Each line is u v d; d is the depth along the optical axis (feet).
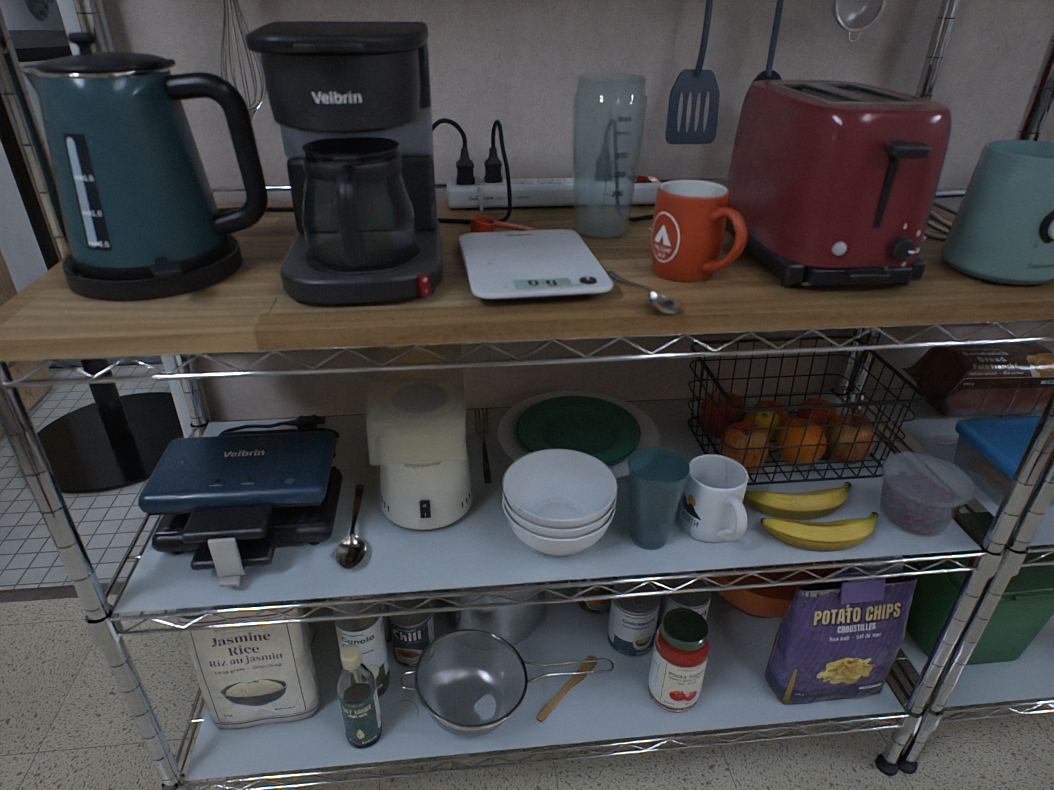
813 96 2.419
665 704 3.707
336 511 3.327
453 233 3.017
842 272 2.426
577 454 3.199
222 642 3.299
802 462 3.552
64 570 5.292
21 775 3.938
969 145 3.724
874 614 3.524
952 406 3.986
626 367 4.210
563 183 3.337
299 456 3.120
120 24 3.033
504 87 3.329
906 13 3.351
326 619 2.896
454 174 3.514
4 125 5.183
